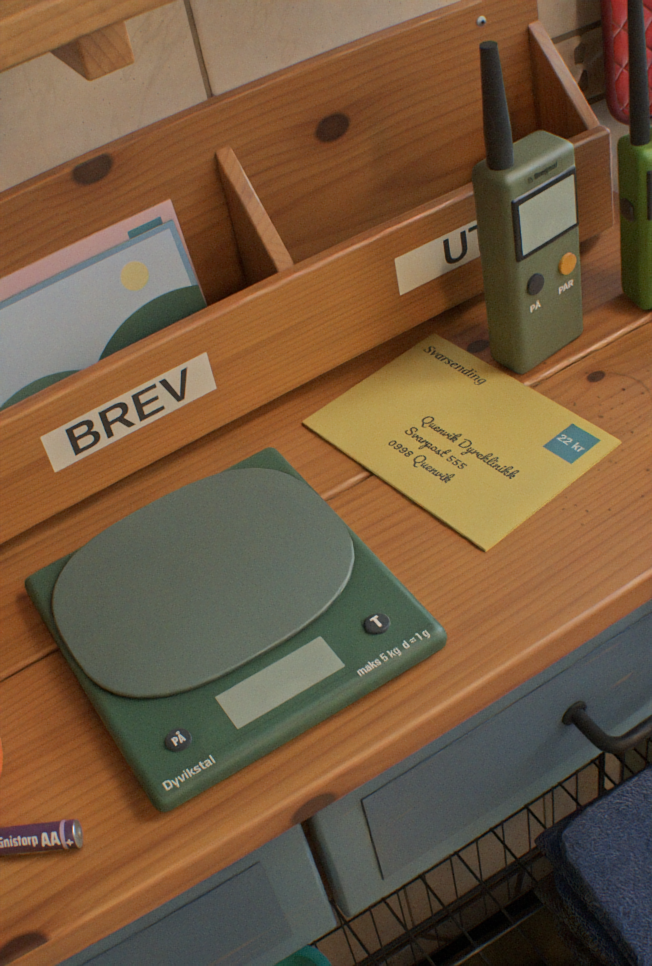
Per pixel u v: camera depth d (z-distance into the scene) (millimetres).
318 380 799
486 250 716
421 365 788
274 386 765
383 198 818
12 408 680
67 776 609
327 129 763
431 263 776
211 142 724
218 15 690
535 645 620
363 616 628
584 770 1486
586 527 670
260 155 748
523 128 847
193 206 743
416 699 609
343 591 642
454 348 795
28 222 690
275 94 728
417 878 1330
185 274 748
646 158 712
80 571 678
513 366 763
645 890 820
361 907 703
